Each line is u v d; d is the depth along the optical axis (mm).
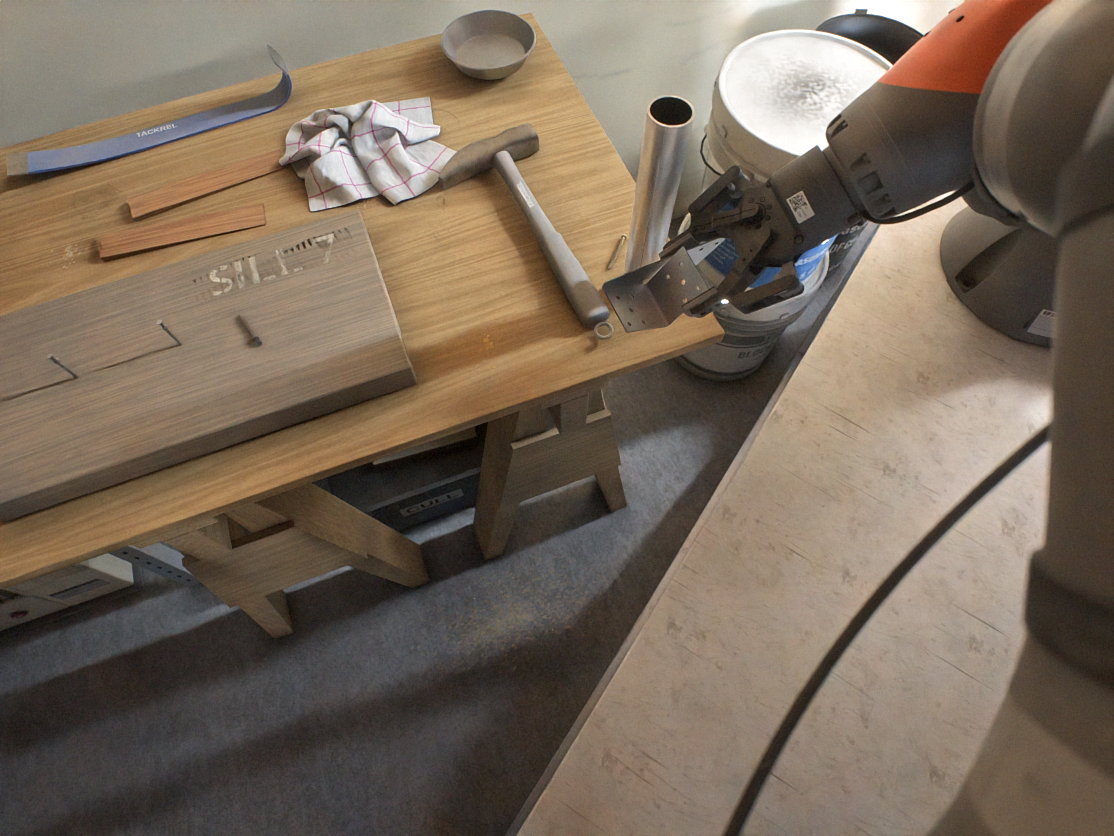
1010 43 343
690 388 1600
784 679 624
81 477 627
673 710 612
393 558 1220
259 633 1340
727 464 1513
